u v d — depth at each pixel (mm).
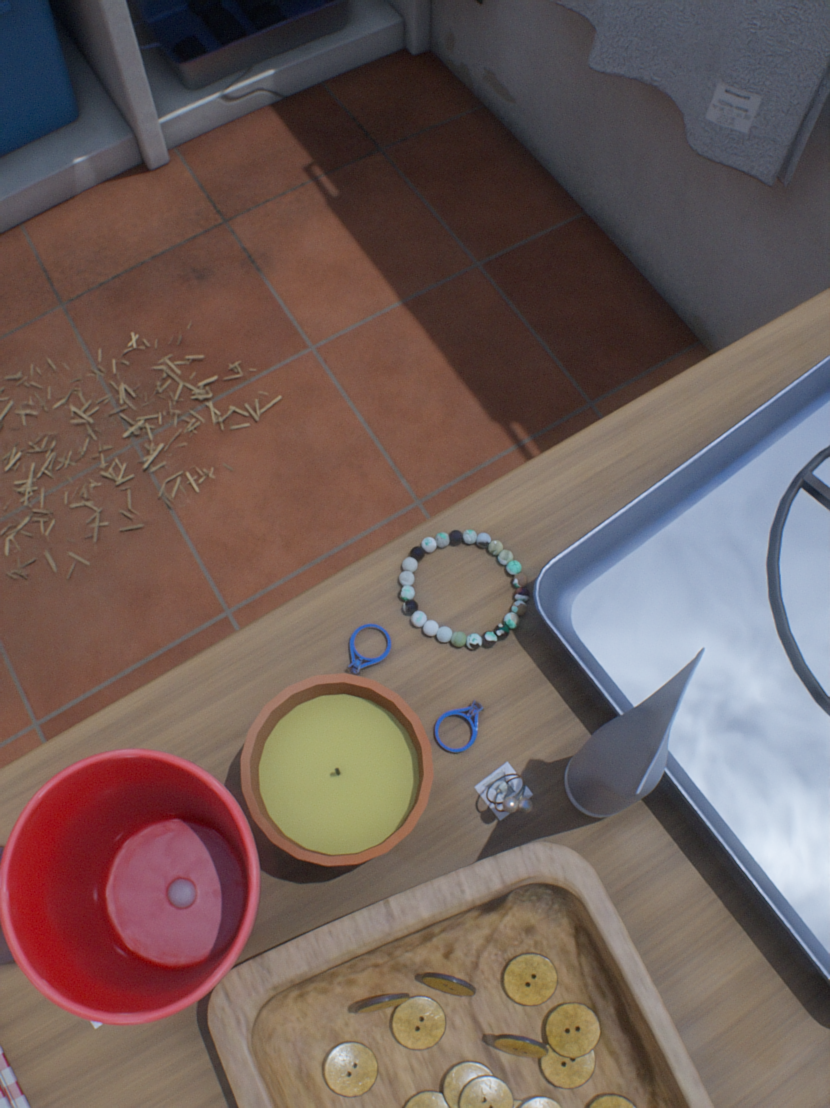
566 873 404
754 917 440
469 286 1482
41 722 1217
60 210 1550
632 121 1303
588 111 1383
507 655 491
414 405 1399
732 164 1030
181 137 1590
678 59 1029
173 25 1629
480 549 513
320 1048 404
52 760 468
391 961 409
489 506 523
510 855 407
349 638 494
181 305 1468
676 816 459
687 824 458
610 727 388
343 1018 409
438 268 1495
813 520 516
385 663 489
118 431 1383
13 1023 418
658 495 501
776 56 894
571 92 1393
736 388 553
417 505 1338
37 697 1230
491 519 520
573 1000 414
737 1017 422
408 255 1505
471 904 400
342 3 1563
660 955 434
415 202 1548
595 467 532
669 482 499
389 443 1375
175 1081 410
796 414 539
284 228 1527
